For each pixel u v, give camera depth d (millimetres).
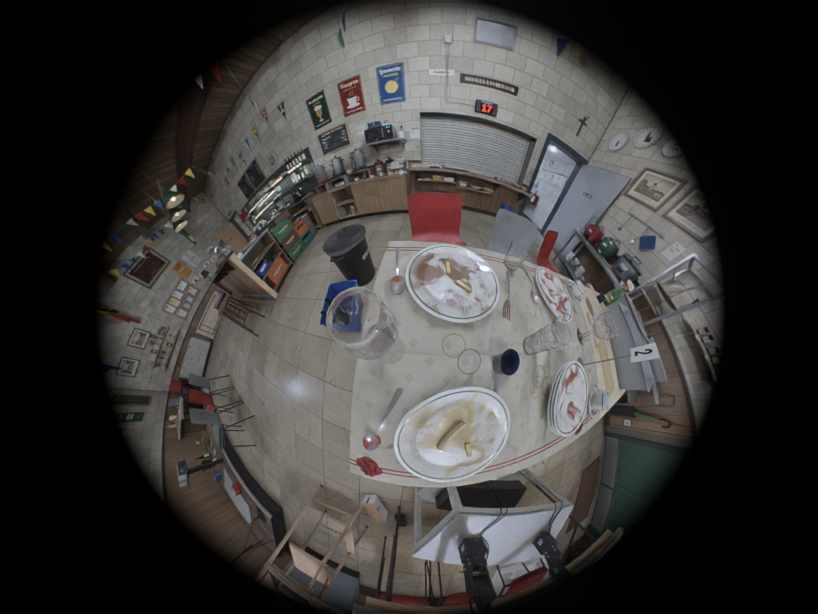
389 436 195
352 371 938
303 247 1816
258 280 973
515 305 318
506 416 172
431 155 1261
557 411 114
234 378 690
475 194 1735
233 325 1229
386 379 261
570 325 255
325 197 1500
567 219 937
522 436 141
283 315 1219
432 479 113
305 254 1764
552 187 953
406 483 118
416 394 243
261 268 1016
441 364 270
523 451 114
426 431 193
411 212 736
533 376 218
